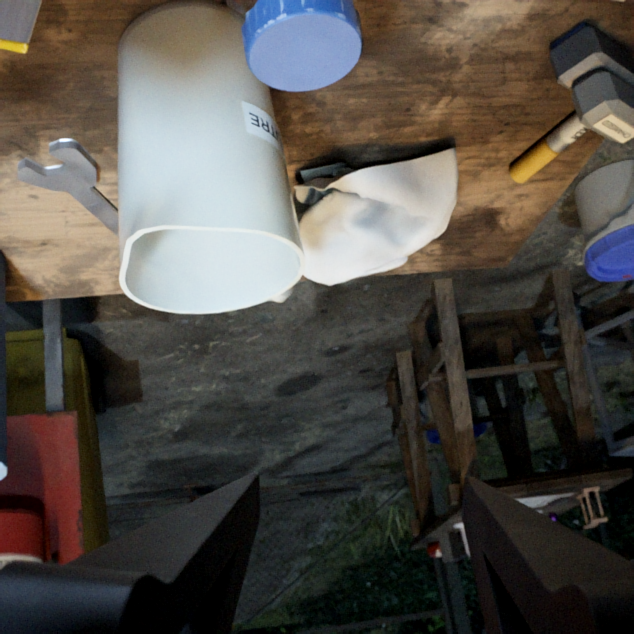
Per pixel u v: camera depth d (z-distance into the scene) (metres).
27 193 0.639
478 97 0.614
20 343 2.846
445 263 0.877
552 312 3.537
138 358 3.305
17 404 2.751
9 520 1.576
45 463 1.777
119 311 2.862
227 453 4.935
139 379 3.532
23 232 0.691
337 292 3.007
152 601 0.112
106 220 0.681
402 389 3.692
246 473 5.507
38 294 0.800
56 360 1.882
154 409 3.944
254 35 0.352
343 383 4.015
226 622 0.151
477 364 4.062
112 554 0.129
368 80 0.576
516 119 0.648
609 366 4.463
